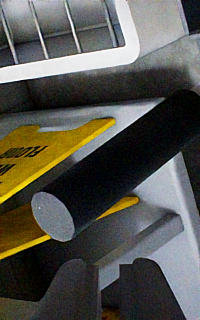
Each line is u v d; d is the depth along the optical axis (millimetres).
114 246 1770
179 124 515
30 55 1645
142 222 1688
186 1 948
